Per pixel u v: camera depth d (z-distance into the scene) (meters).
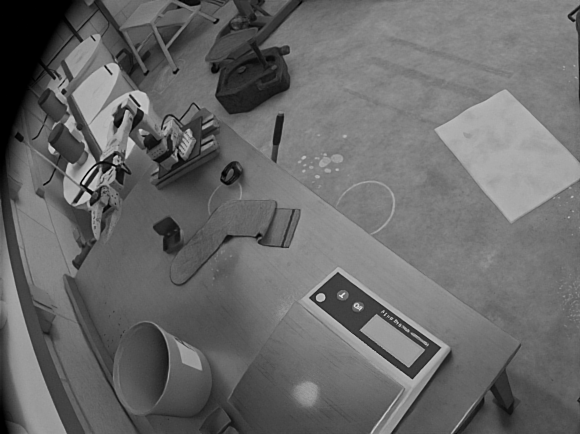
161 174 0.858
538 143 1.936
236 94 1.937
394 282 0.800
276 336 0.686
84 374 0.641
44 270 0.732
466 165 1.906
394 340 0.716
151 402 0.672
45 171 1.132
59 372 0.555
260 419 0.641
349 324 0.718
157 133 0.738
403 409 0.689
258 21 2.265
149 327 0.647
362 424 0.640
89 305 0.802
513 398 1.520
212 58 1.737
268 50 2.025
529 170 1.891
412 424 0.719
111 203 0.557
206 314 0.788
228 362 0.755
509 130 1.955
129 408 0.590
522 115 1.990
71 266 0.913
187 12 2.200
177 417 0.717
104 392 0.670
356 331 0.713
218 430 0.706
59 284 0.775
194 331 0.776
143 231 0.861
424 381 0.707
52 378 0.270
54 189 1.132
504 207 1.834
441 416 0.723
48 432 0.246
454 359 0.753
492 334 0.766
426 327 0.772
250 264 0.820
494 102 2.019
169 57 2.167
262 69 2.016
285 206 0.861
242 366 0.752
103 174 0.579
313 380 0.662
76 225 1.154
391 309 0.750
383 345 0.708
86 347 0.722
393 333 0.723
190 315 0.788
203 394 0.711
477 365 0.749
